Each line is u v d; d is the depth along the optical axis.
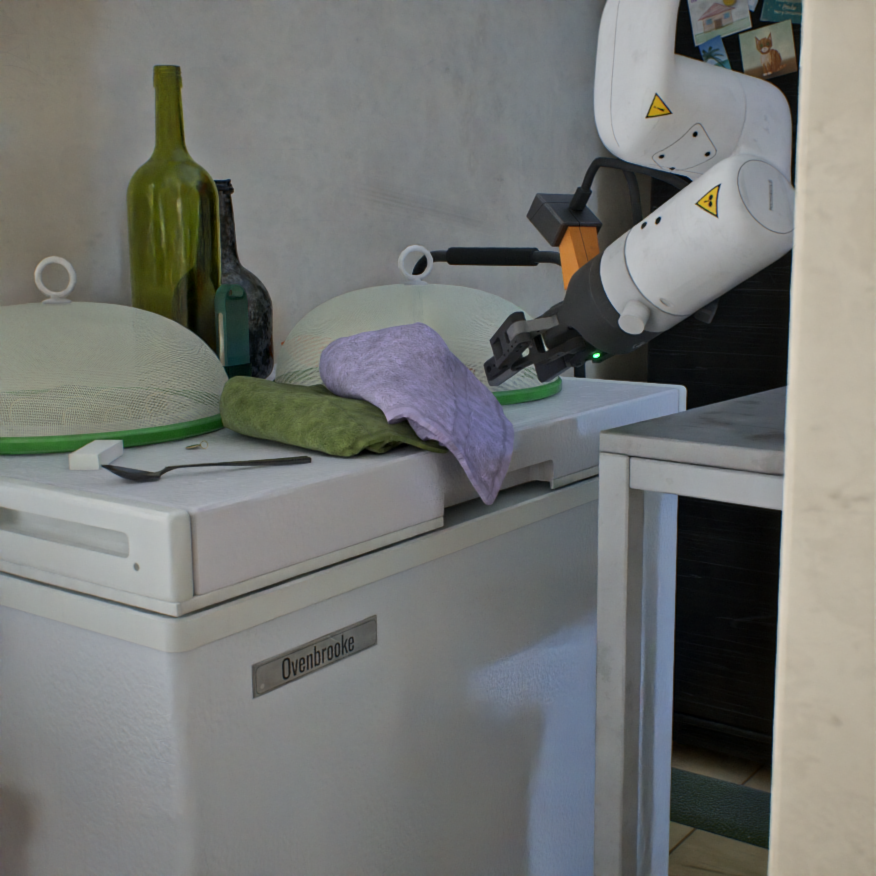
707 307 0.872
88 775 0.835
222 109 1.530
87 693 0.822
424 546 0.961
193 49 1.483
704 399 2.233
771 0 2.058
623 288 0.860
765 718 2.250
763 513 2.197
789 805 0.478
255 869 0.839
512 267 2.100
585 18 2.220
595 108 0.824
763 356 2.155
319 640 0.869
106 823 0.830
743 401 1.065
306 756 0.872
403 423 0.963
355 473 0.883
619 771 0.947
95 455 0.884
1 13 1.270
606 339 0.900
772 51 2.068
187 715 0.775
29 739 0.871
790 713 0.472
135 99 1.420
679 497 2.290
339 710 0.897
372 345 1.033
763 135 0.816
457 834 1.042
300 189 1.657
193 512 0.761
